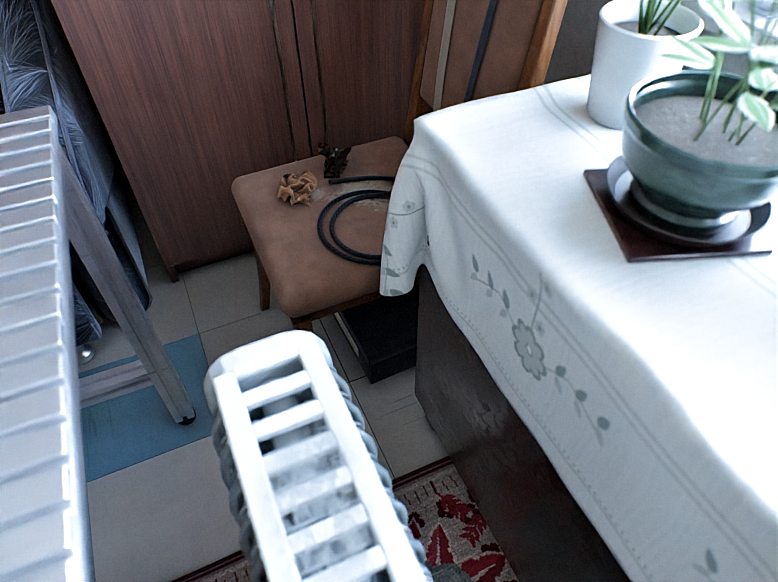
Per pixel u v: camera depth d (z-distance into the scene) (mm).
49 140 700
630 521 575
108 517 1150
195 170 1356
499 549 1095
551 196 642
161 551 1105
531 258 580
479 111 755
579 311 530
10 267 552
